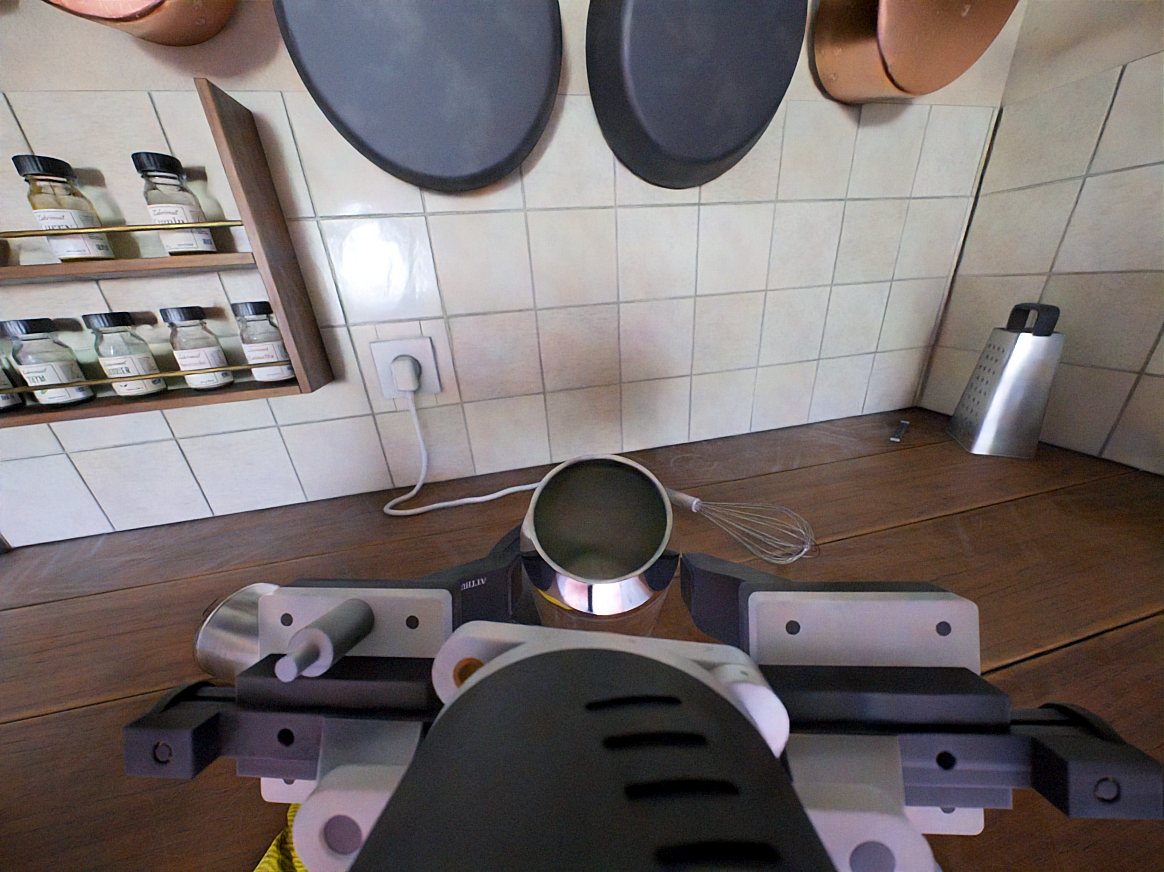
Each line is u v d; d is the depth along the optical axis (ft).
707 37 1.316
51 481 1.618
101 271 1.228
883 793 0.166
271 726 0.231
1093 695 0.836
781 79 1.436
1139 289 1.594
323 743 0.209
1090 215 1.698
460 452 1.977
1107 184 1.637
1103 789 0.184
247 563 1.480
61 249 1.239
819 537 1.401
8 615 1.292
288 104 1.358
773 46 1.371
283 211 1.465
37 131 1.244
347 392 1.752
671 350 2.027
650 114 1.410
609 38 1.301
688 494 1.738
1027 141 1.861
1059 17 1.717
